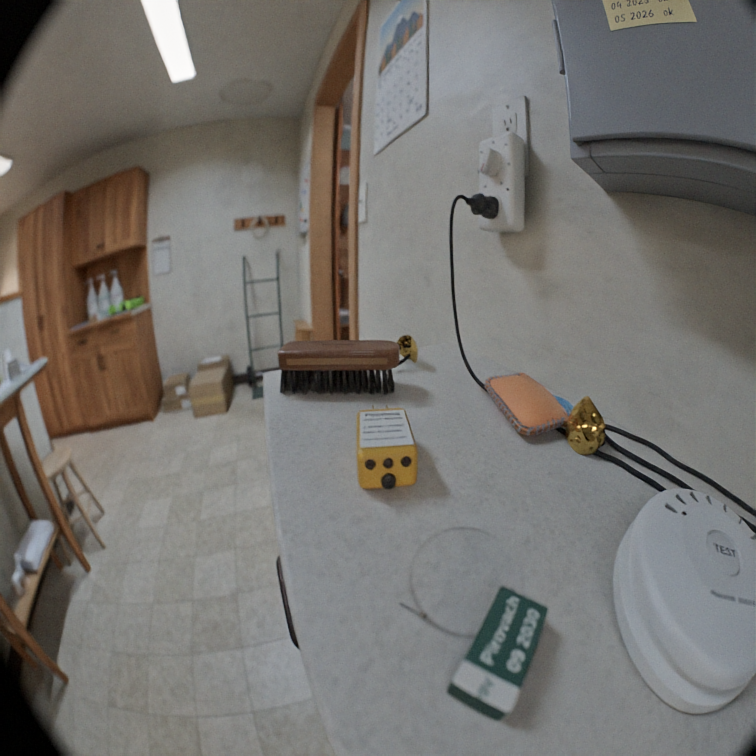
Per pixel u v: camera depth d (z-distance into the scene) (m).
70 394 1.180
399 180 0.617
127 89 0.669
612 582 0.099
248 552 1.004
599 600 0.093
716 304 0.130
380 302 0.804
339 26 0.929
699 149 0.074
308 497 0.167
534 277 0.338
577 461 0.198
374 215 0.772
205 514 1.128
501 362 0.416
